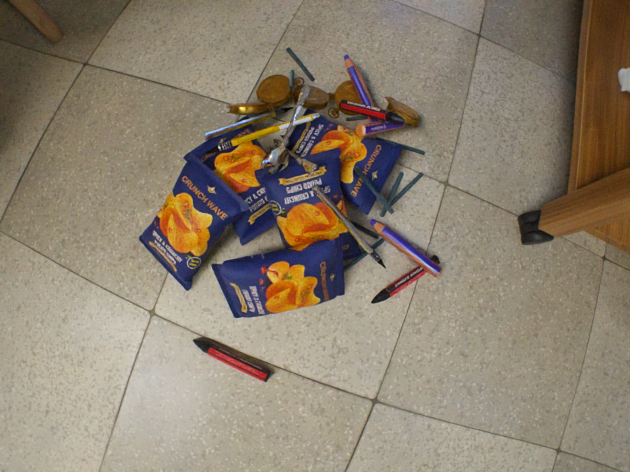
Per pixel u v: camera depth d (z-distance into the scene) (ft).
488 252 1.464
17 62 1.565
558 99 1.645
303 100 1.421
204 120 1.525
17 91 1.531
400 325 1.394
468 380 1.359
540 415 1.334
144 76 1.562
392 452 1.294
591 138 1.128
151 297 1.373
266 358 1.350
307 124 1.433
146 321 1.354
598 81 1.185
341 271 1.304
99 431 1.253
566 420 1.332
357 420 1.316
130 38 1.606
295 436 1.295
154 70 1.570
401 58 1.631
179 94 1.547
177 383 1.314
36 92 1.533
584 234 1.504
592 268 1.473
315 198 1.232
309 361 1.354
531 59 1.687
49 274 1.366
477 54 1.666
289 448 1.284
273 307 1.248
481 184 1.522
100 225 1.418
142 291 1.376
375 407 1.328
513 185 1.530
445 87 1.611
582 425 1.329
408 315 1.402
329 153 1.249
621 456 1.307
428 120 1.570
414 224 1.473
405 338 1.384
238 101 1.548
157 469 1.237
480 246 1.468
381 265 1.414
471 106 1.598
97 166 1.467
